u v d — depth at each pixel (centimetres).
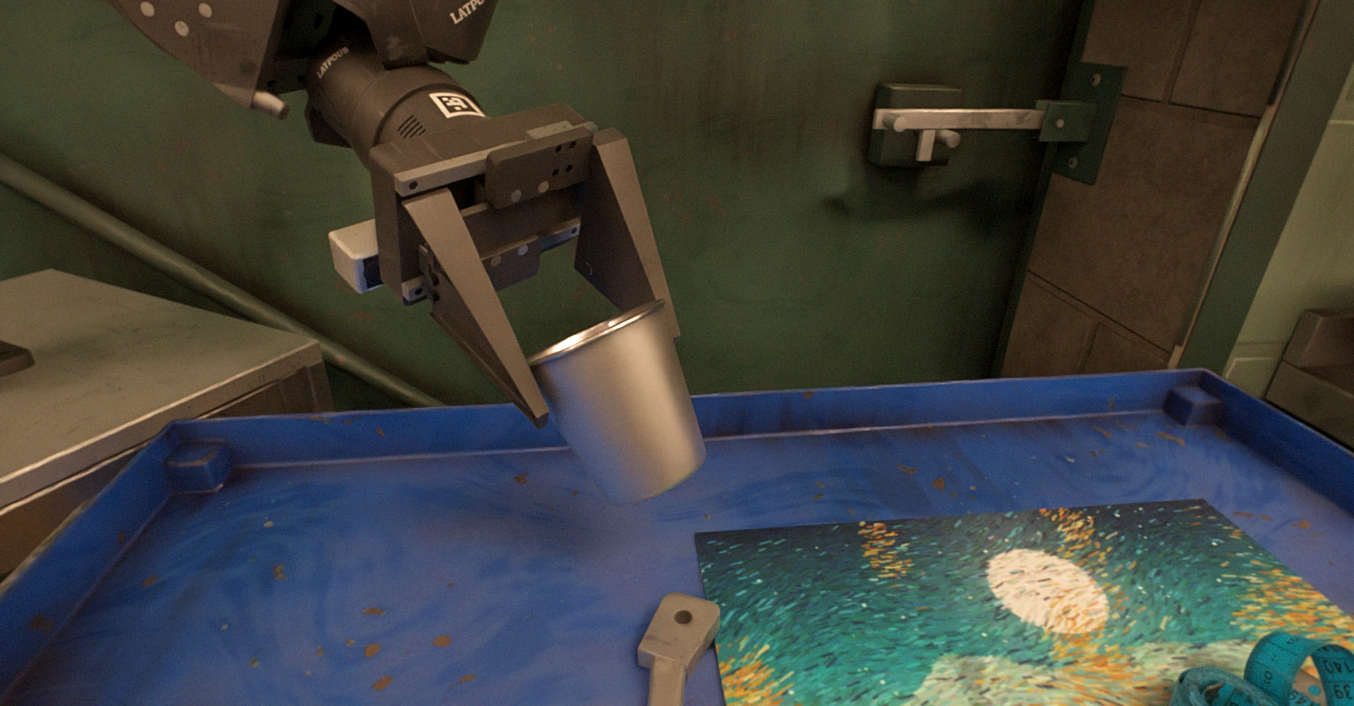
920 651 32.5
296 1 31.9
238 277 73.4
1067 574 37.4
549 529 39.6
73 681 29.7
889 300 88.7
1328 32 50.2
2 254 68.8
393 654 31.6
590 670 31.3
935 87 73.1
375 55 32.5
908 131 74.3
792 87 74.7
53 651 31.0
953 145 68.0
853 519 41.4
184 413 46.0
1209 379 53.0
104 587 34.4
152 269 71.7
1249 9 54.3
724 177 77.4
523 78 69.4
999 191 84.5
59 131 64.7
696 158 76.6
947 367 94.4
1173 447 49.9
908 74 76.2
